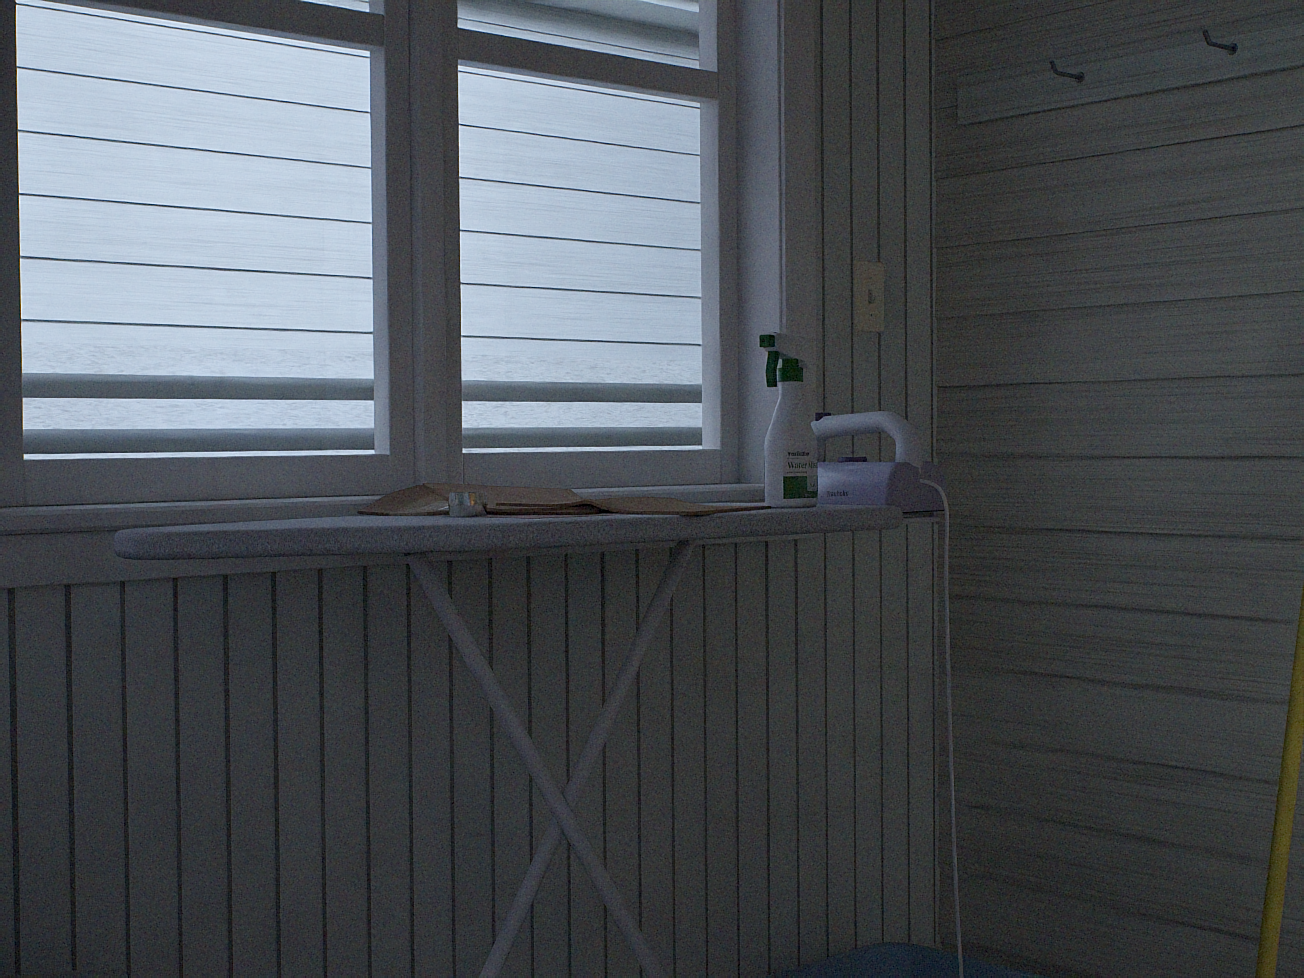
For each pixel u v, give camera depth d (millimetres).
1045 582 2853
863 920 2911
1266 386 2561
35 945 2015
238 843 2178
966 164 2952
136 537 1823
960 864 2994
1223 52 2582
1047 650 2853
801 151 2780
